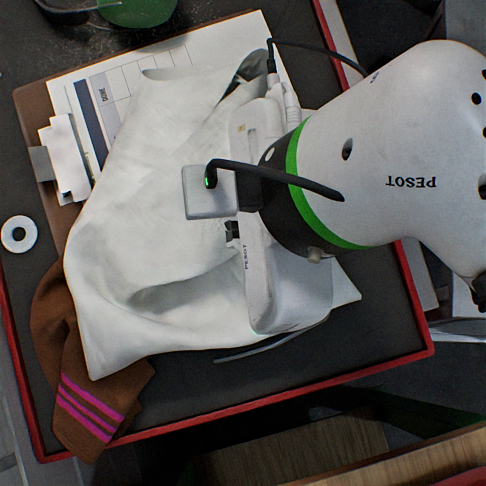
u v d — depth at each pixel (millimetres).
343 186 383
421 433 1126
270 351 723
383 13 1832
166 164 695
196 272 677
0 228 742
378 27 1824
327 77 776
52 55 779
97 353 657
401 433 1640
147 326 653
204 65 768
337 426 1430
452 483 734
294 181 386
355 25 1824
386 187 357
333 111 392
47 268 735
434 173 335
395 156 341
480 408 1651
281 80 771
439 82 322
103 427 683
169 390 714
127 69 772
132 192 691
